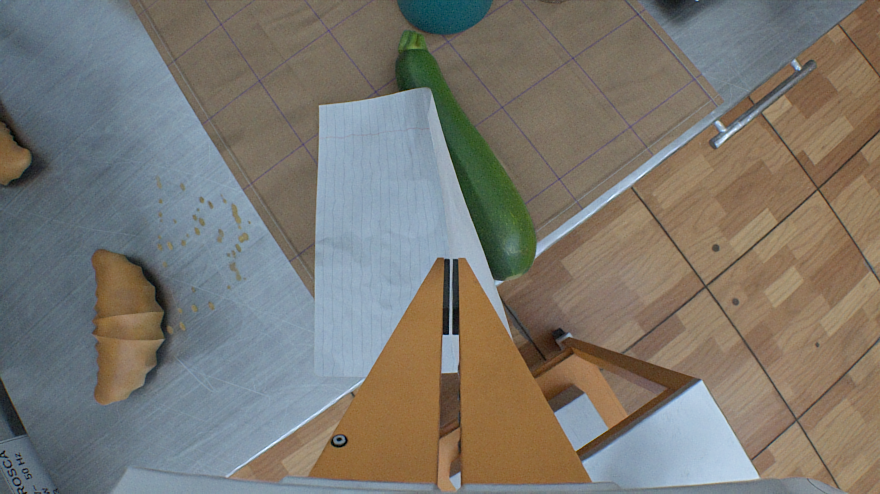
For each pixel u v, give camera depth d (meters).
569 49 0.384
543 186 0.373
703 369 1.205
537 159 0.376
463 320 0.140
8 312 0.393
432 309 0.145
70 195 0.401
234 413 0.371
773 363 1.193
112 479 0.371
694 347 1.213
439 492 0.064
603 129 0.375
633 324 1.230
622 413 1.015
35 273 0.395
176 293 0.384
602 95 0.378
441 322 0.139
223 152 0.393
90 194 0.399
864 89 1.253
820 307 1.199
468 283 0.159
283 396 0.370
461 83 0.386
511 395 0.112
